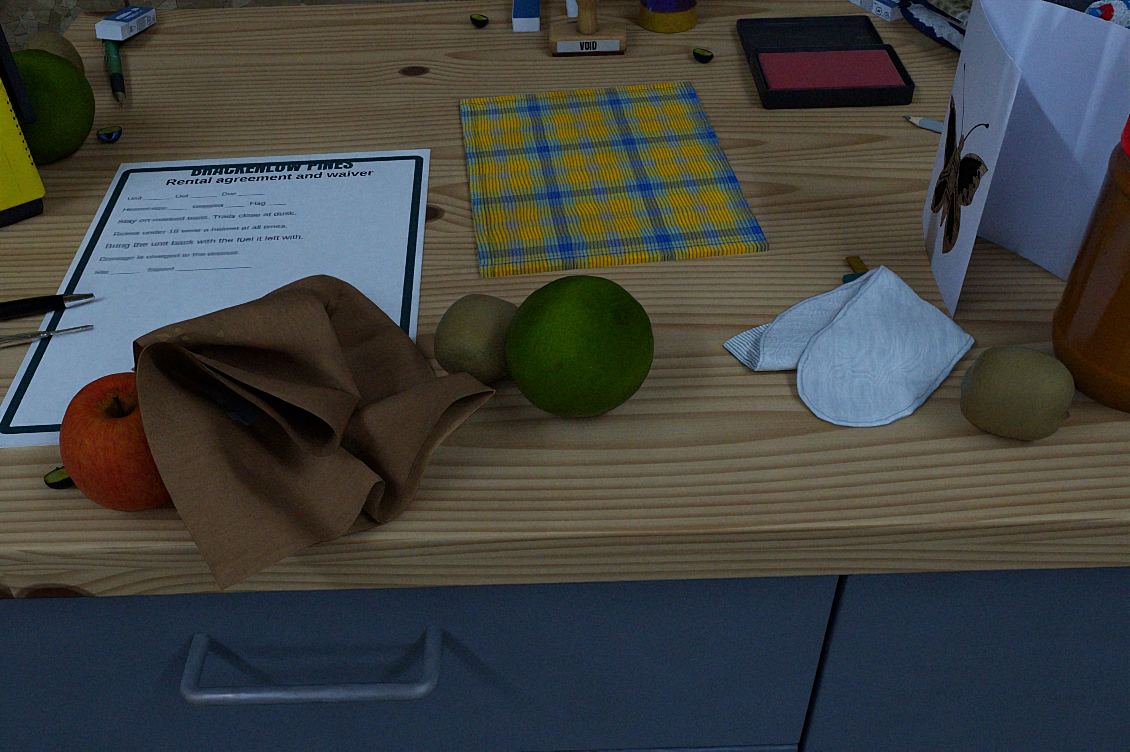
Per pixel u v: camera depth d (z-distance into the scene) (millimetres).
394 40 894
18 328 613
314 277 573
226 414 490
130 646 592
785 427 539
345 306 603
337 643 594
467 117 782
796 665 617
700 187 703
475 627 586
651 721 654
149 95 829
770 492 506
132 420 473
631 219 676
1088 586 572
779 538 495
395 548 494
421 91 824
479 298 561
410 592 565
